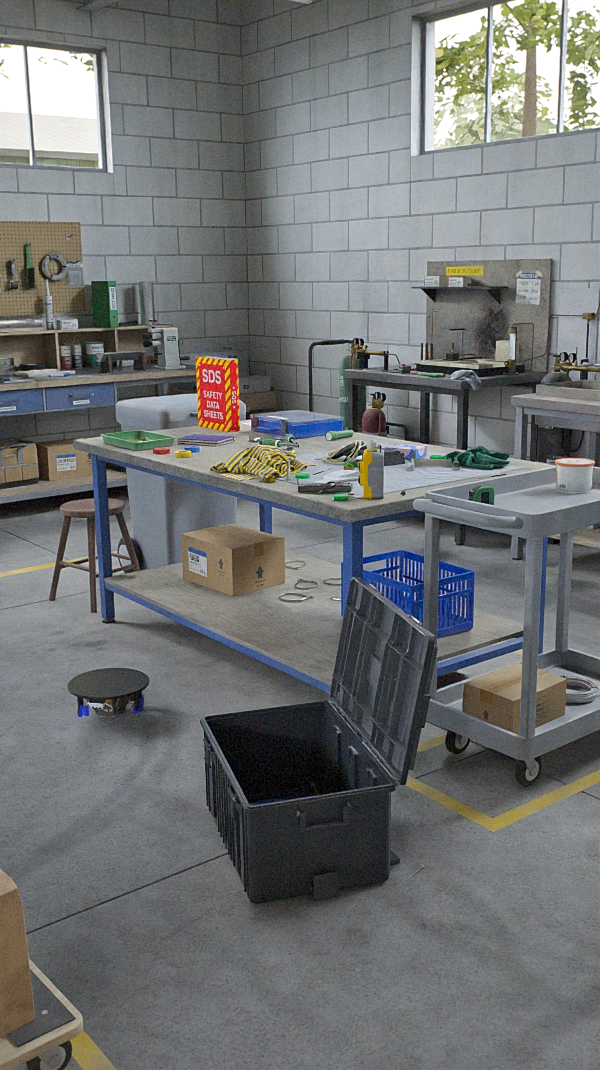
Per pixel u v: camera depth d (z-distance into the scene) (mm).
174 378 7119
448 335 6558
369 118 6837
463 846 2806
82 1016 2185
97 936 2448
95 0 6760
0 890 1888
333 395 7571
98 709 3660
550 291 5904
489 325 6282
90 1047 2097
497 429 6394
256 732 3027
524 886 2620
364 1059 2054
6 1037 1932
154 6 7306
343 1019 2164
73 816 2993
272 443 4198
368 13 6695
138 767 3283
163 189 7602
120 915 2527
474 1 6085
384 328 7040
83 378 6672
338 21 6920
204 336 8032
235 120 7853
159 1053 2078
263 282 8020
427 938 2422
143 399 5126
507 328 6177
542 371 6025
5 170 6895
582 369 5324
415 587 3645
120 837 2877
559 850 2779
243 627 3918
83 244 7311
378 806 2580
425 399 6743
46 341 7186
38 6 6830
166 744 3441
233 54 7744
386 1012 2183
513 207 6033
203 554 4396
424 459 3746
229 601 4230
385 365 6207
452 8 6240
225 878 2675
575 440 5931
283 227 7718
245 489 3508
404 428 6841
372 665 2824
